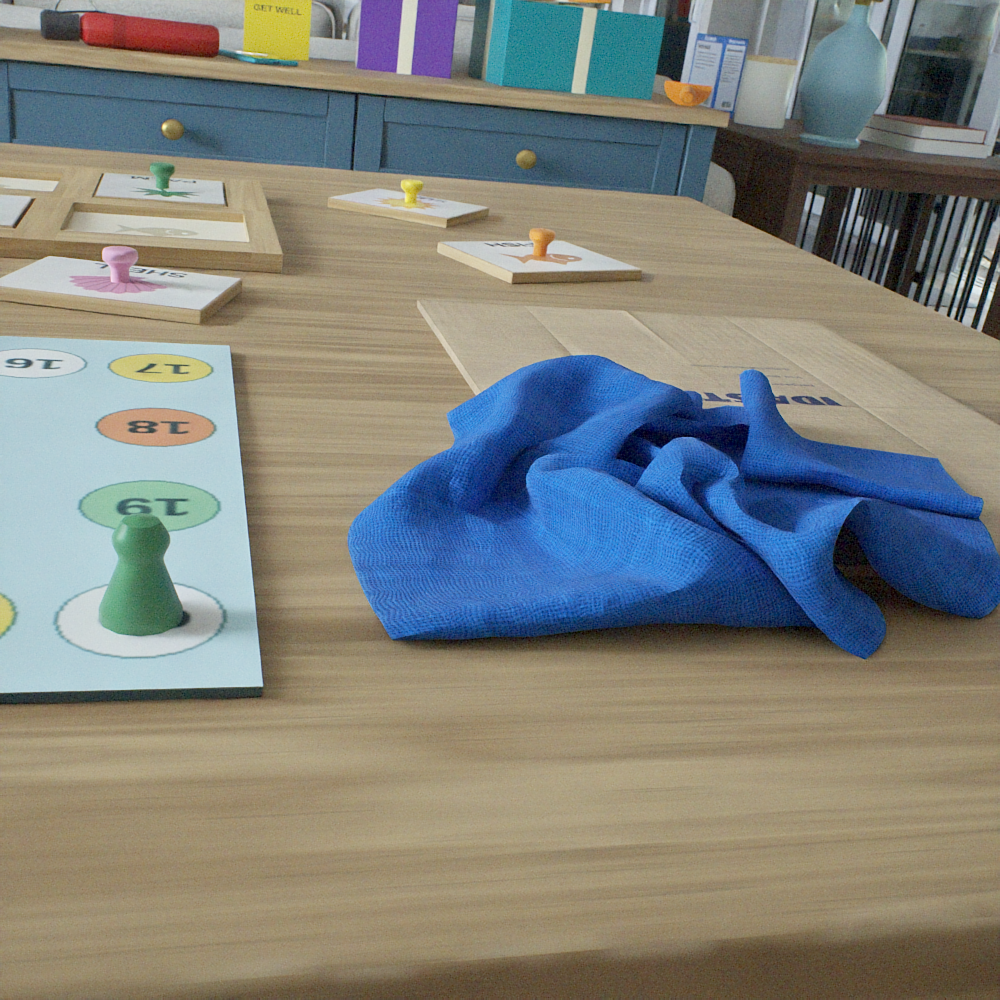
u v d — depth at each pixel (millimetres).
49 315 506
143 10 2174
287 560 317
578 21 1929
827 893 216
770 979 210
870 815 240
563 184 1960
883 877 222
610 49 1964
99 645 262
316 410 430
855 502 301
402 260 687
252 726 245
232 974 185
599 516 318
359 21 1953
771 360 551
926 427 479
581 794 236
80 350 456
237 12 2207
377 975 190
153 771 228
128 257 535
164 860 206
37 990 178
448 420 413
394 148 1882
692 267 763
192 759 233
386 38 1935
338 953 190
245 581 297
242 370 464
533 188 1018
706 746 256
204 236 665
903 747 264
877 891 218
